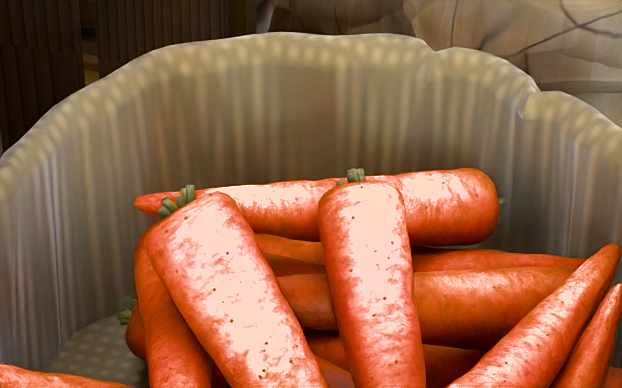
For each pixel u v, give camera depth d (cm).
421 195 71.2
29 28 108.9
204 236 60.8
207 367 61.8
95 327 76.4
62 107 70.9
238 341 60.3
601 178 70.0
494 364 61.4
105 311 76.8
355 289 62.2
